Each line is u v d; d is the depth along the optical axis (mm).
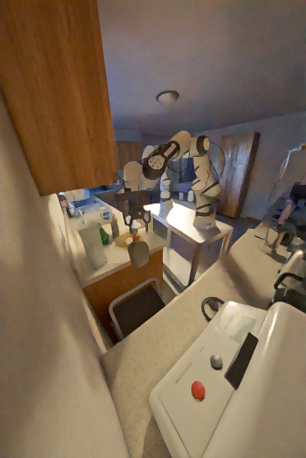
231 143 2647
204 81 1285
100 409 179
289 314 164
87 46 315
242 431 87
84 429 118
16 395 70
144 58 965
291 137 2075
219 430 95
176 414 128
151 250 845
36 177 369
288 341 136
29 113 305
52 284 229
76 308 337
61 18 265
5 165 186
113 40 787
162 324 426
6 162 193
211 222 1002
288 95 1458
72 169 424
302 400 95
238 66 1043
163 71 1131
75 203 2121
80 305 410
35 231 242
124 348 364
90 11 287
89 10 285
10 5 216
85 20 290
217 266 661
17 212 183
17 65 257
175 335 390
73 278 500
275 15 621
